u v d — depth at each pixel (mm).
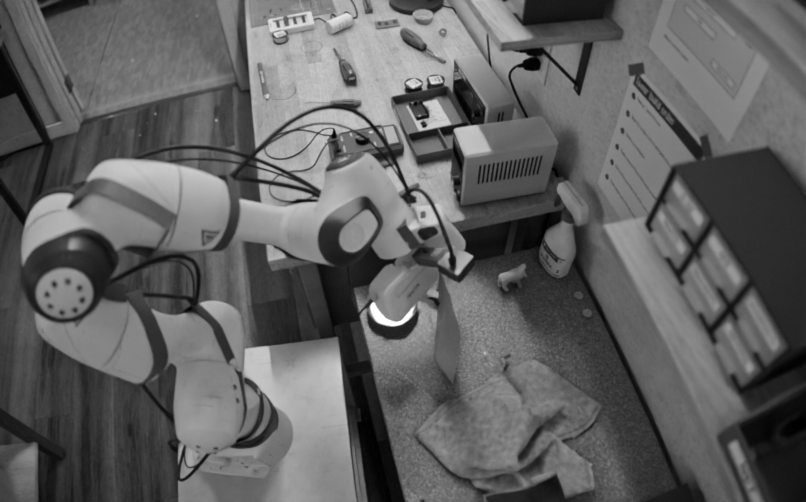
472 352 1060
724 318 497
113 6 3535
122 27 3312
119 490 1565
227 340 832
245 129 2581
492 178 1068
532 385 991
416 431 958
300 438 1105
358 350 1875
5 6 1956
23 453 1426
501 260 1189
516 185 1101
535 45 801
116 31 3286
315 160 1218
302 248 829
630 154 890
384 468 1627
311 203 863
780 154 551
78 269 541
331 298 1356
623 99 870
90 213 582
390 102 1335
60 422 1698
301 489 1040
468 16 1536
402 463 933
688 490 813
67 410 1727
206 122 2627
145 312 718
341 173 802
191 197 638
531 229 1249
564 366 1035
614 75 878
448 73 1404
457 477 915
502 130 1045
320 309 1299
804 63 281
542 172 1085
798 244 462
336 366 1204
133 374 701
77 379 1803
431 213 883
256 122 1306
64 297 536
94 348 647
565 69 1047
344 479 1052
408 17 1583
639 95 820
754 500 398
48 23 3516
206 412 753
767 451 427
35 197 2336
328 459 1078
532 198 1137
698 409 476
